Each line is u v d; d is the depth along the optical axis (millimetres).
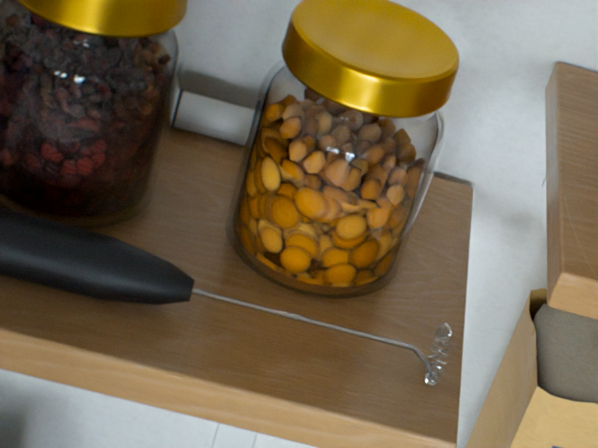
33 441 783
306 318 549
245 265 584
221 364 534
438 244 636
